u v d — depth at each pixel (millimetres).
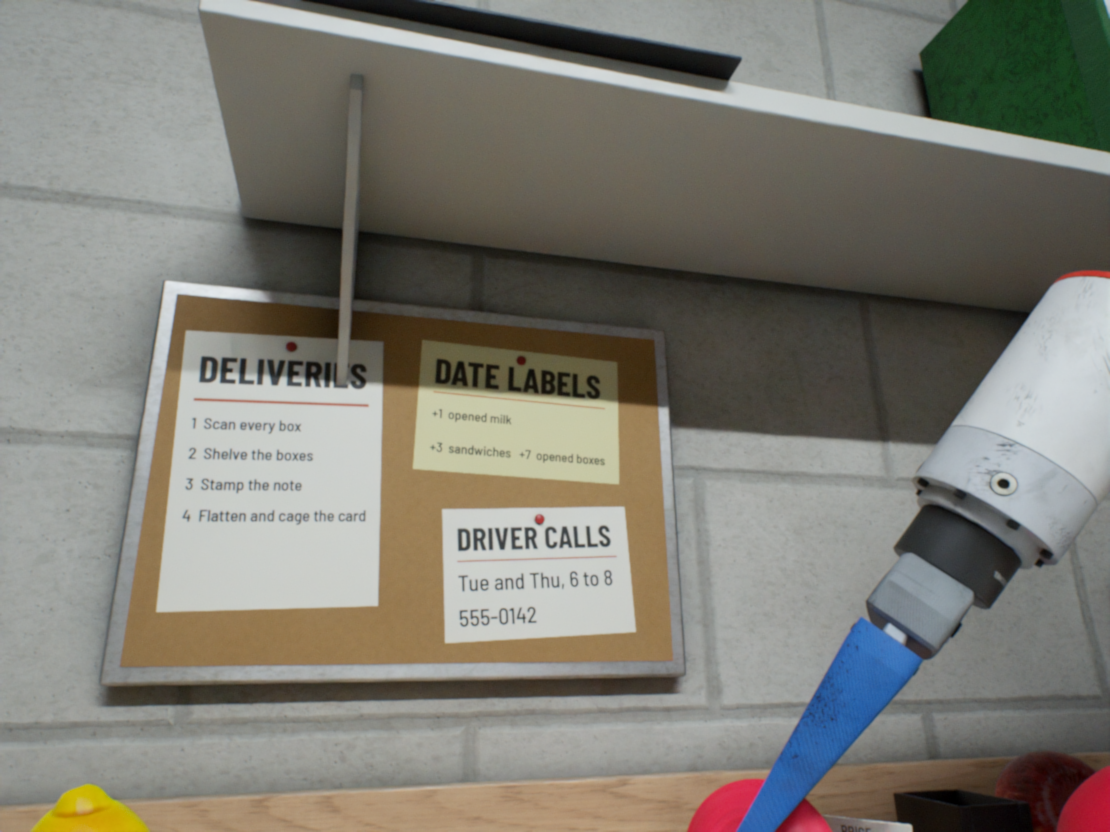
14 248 593
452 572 583
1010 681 698
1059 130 708
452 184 602
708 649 635
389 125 536
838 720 360
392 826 521
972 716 677
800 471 709
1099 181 609
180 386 574
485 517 602
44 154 621
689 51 504
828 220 658
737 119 535
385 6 467
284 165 577
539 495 619
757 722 627
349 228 536
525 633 583
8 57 638
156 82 665
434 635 566
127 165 636
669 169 588
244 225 645
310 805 512
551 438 636
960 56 837
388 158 571
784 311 760
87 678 519
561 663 584
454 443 614
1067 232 681
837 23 908
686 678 623
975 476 385
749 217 652
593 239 682
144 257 616
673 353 713
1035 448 377
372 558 571
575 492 628
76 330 586
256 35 459
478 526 599
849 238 686
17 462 548
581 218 650
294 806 510
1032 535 377
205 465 561
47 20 657
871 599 371
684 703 617
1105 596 753
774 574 671
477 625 576
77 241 606
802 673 650
